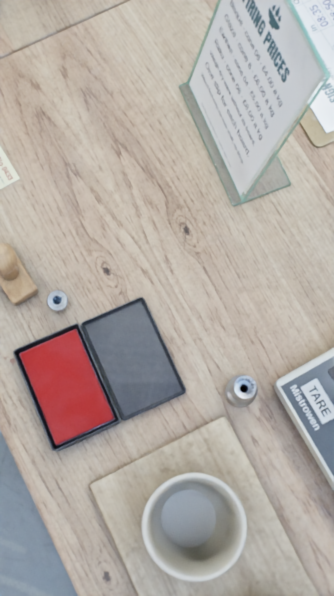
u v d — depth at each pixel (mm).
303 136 745
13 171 731
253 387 629
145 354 676
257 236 713
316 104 750
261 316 690
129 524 625
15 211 719
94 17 784
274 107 602
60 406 651
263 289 698
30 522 1355
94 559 628
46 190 726
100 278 700
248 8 594
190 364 677
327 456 619
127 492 632
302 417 629
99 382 667
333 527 636
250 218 719
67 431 645
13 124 746
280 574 614
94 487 633
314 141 740
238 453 642
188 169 733
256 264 705
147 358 675
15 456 652
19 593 1320
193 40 777
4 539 1346
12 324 686
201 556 594
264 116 623
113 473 637
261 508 629
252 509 629
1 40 775
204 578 519
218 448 643
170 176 731
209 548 601
